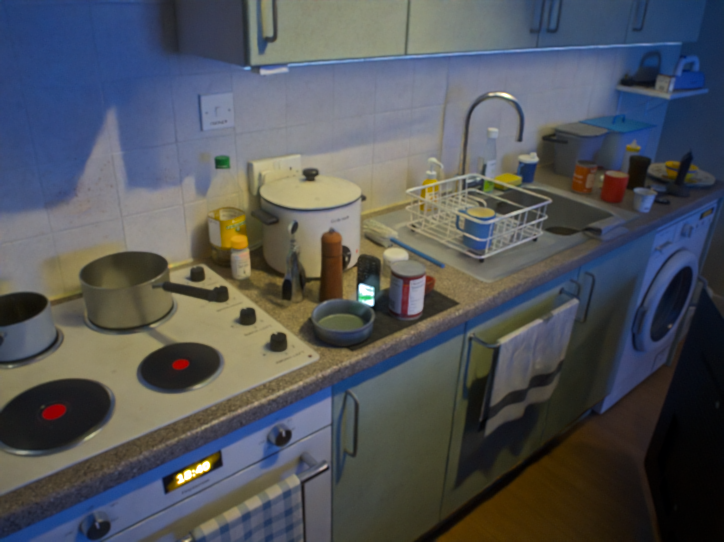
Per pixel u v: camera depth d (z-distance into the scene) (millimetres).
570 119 2405
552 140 2218
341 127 1647
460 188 1807
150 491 939
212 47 1150
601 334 1970
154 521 969
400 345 1205
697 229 2281
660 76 2455
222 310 1262
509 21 1474
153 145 1315
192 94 1330
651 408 2420
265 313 1257
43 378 1027
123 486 900
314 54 1141
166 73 1274
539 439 1956
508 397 1524
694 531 1556
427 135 1885
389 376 1257
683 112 2924
